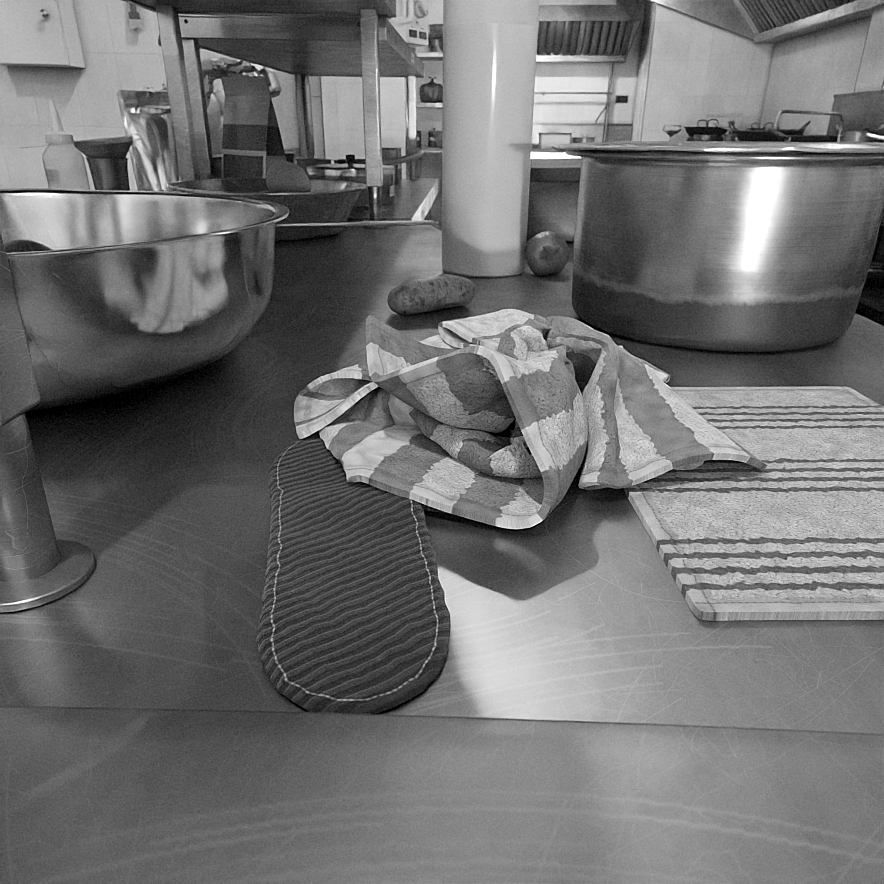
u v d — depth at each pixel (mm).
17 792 158
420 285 712
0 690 242
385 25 1405
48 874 141
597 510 357
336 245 1142
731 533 330
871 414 471
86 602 286
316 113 5427
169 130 1581
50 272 377
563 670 252
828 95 5719
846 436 437
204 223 666
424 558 306
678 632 272
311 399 479
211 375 544
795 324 593
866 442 429
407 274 926
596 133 9324
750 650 263
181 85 1247
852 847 148
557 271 911
